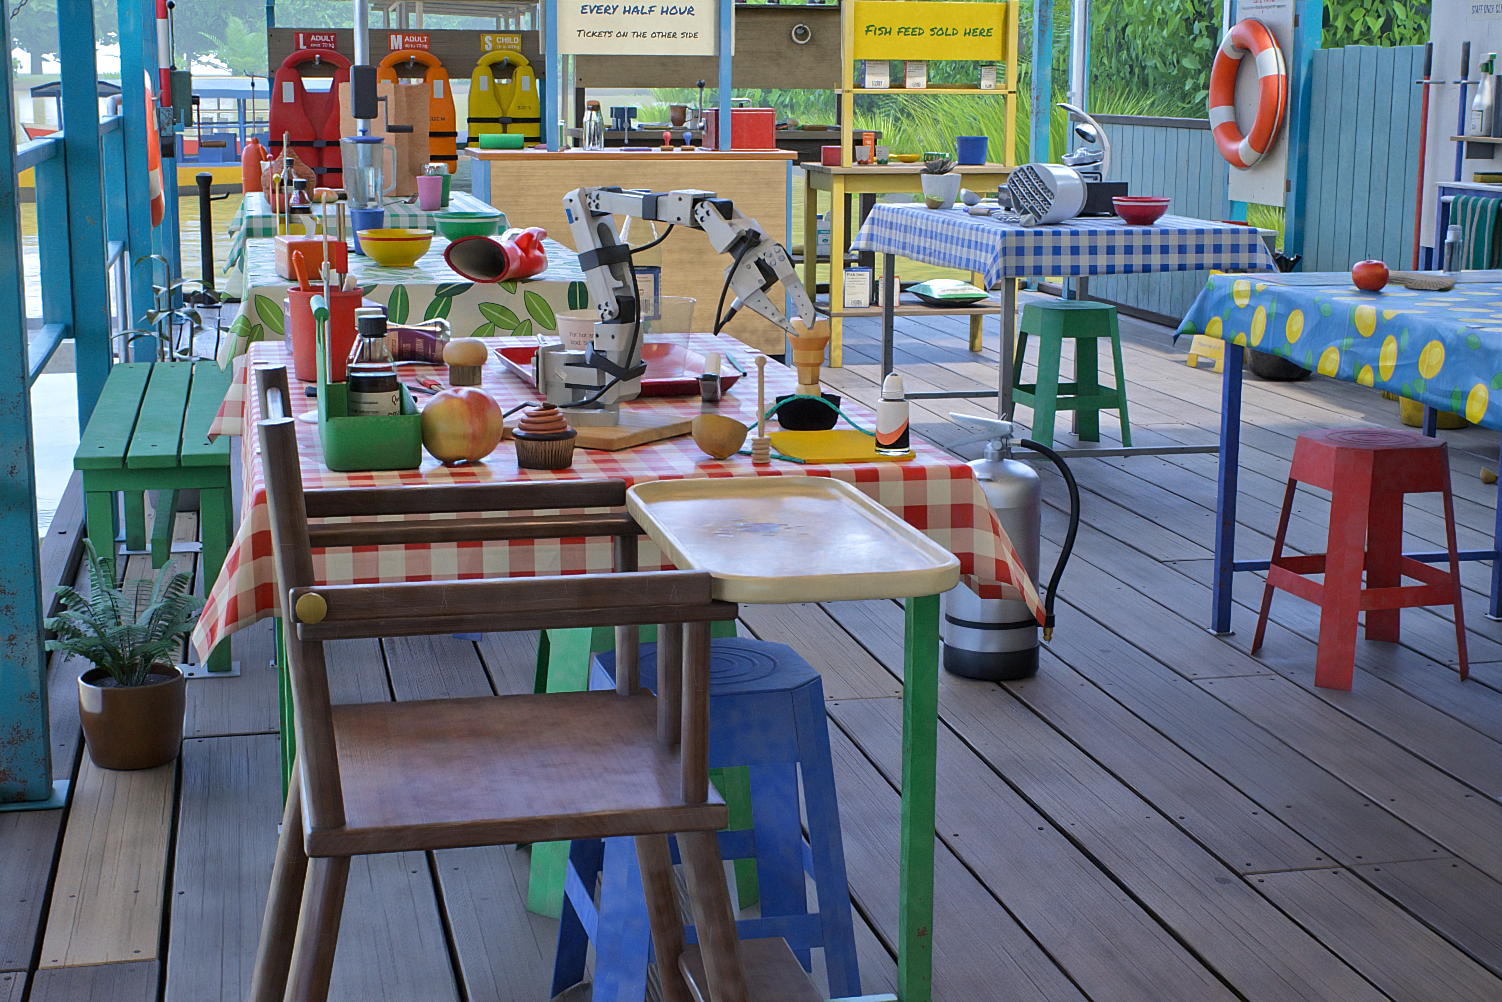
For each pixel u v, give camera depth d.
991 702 4.083
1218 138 9.268
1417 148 8.012
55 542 5.173
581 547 2.172
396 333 2.975
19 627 3.414
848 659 4.381
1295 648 4.483
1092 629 4.629
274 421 1.610
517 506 2.012
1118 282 10.721
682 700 1.715
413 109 7.074
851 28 8.470
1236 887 3.155
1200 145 9.744
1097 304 6.740
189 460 4.073
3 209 3.296
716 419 2.274
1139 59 25.315
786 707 2.505
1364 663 4.373
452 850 3.284
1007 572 2.239
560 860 3.013
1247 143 8.998
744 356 3.127
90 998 2.752
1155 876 3.196
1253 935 2.980
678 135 10.763
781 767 2.761
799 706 2.517
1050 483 6.284
